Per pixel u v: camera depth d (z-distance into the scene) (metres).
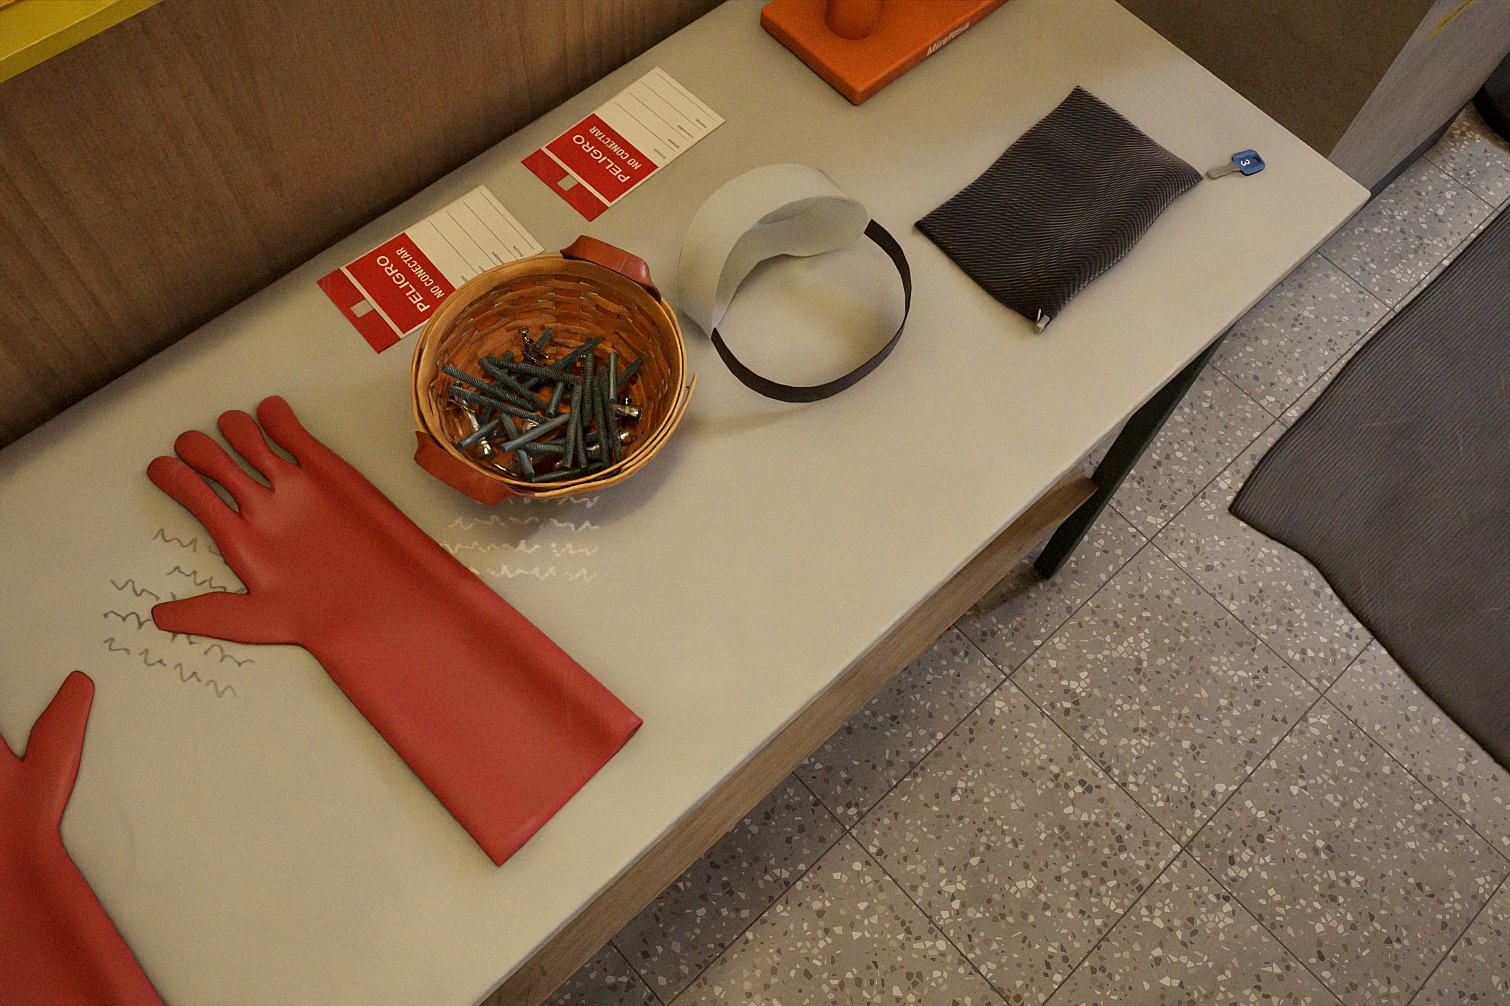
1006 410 0.958
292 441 0.889
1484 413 1.948
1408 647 1.770
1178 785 1.666
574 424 0.890
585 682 0.827
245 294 0.985
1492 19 1.660
